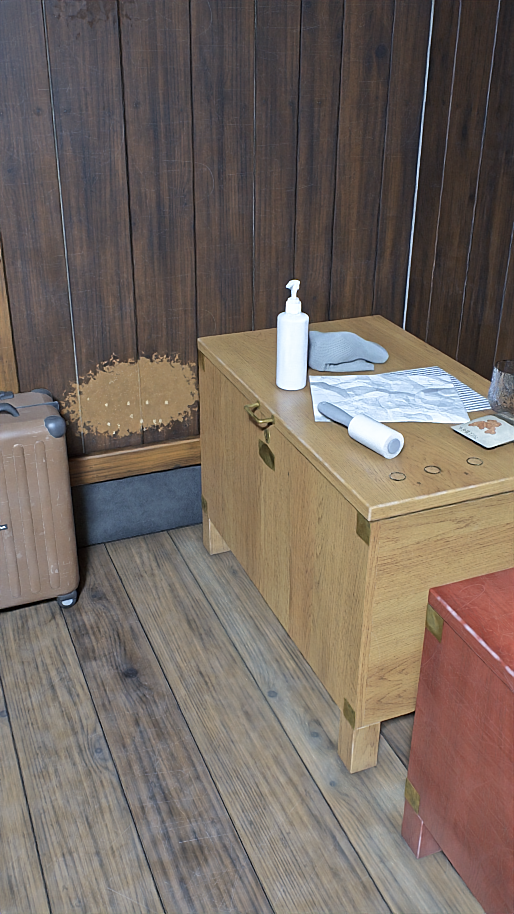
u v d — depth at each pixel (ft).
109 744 5.983
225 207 7.253
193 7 6.499
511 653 4.054
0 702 6.329
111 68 6.463
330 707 6.314
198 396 7.938
